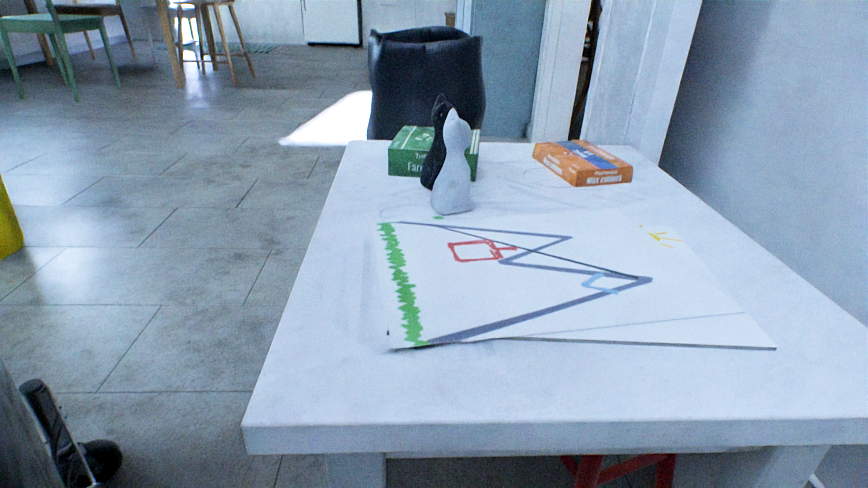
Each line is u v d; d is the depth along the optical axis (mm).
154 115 2791
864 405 326
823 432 323
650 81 871
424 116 1129
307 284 429
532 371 343
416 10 5491
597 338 372
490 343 368
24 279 1306
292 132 2594
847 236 724
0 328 1129
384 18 5516
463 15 2696
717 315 403
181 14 3372
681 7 778
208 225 1620
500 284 431
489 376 337
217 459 848
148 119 2714
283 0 5395
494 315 391
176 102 3078
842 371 355
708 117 1064
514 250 487
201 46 3757
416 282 429
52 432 666
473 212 574
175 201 1776
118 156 2172
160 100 3109
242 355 1079
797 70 820
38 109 2813
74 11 3801
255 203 1786
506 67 2478
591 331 379
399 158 655
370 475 382
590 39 2565
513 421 304
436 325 376
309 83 3759
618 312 401
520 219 550
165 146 2316
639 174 711
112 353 1070
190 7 4093
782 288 451
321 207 1776
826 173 761
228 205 1762
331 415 303
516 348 364
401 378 333
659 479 775
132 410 935
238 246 1504
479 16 2355
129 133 2476
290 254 1473
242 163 2150
